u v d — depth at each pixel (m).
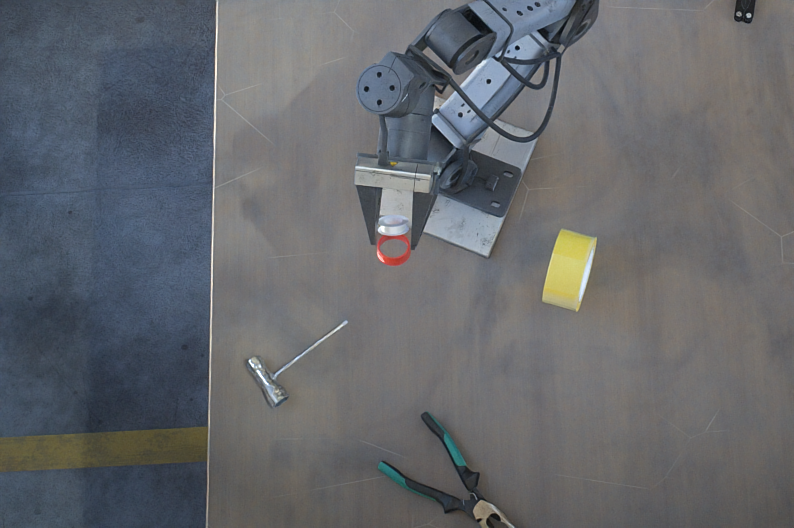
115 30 3.580
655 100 2.667
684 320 2.549
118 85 3.538
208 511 2.478
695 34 2.702
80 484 3.265
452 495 2.458
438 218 2.600
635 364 2.529
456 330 2.555
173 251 3.414
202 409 3.305
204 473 3.264
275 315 2.572
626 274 2.575
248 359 2.551
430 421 2.493
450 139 2.474
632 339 2.542
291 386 2.535
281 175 2.646
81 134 3.504
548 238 2.598
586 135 2.651
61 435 3.296
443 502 2.452
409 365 2.540
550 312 2.559
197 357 3.340
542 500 2.467
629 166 2.632
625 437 2.493
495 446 2.495
